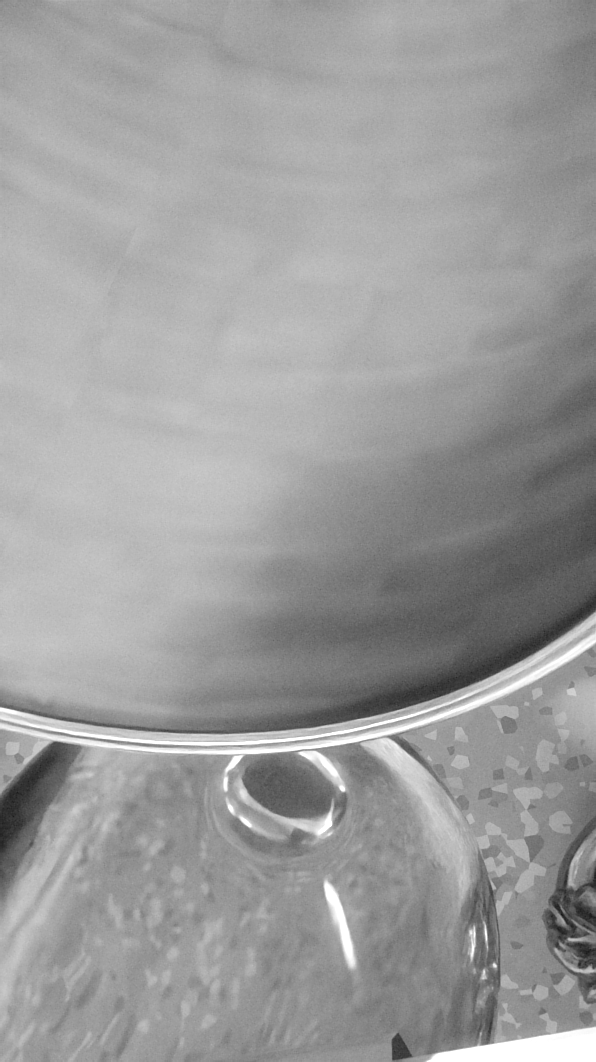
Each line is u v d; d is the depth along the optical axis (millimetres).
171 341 211
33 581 189
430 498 191
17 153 220
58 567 191
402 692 172
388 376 206
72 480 198
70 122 223
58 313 211
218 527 195
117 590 189
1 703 179
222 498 197
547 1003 443
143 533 194
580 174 213
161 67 228
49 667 182
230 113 227
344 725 172
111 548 193
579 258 206
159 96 227
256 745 175
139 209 221
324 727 173
